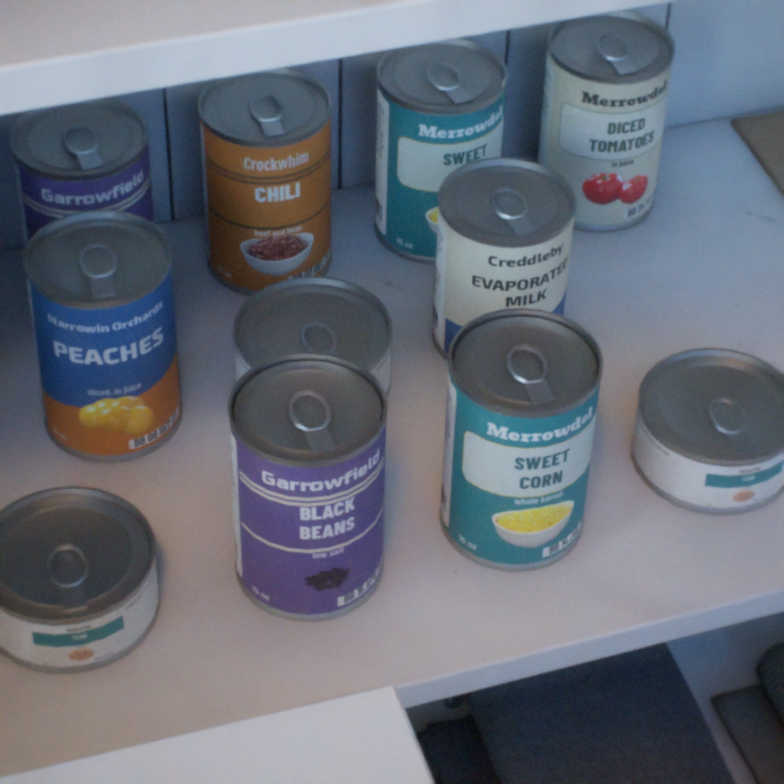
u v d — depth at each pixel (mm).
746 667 1445
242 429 915
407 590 989
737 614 996
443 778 1270
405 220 1164
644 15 1222
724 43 1258
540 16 707
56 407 1037
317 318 1085
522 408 930
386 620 974
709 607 985
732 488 1020
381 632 968
